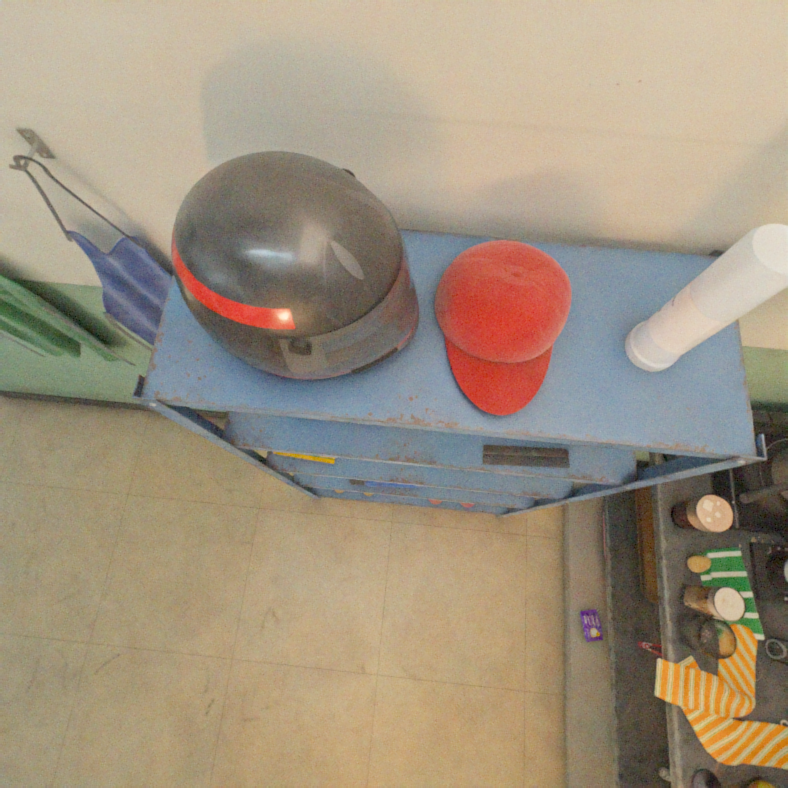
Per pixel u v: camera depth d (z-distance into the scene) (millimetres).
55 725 1825
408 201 695
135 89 557
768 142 543
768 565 1192
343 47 485
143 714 1838
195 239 461
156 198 744
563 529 2054
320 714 1843
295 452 956
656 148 565
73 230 852
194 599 1964
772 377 1164
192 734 1820
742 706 1100
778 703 1121
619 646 1524
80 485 2102
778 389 1233
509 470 938
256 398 645
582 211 679
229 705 1850
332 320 489
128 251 841
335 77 518
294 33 477
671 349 600
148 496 2090
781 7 414
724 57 459
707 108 510
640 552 1591
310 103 552
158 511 2071
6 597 1961
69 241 820
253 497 2092
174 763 1791
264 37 484
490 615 1955
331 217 453
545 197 660
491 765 1798
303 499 2091
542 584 1993
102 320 1236
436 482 1266
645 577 1584
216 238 449
